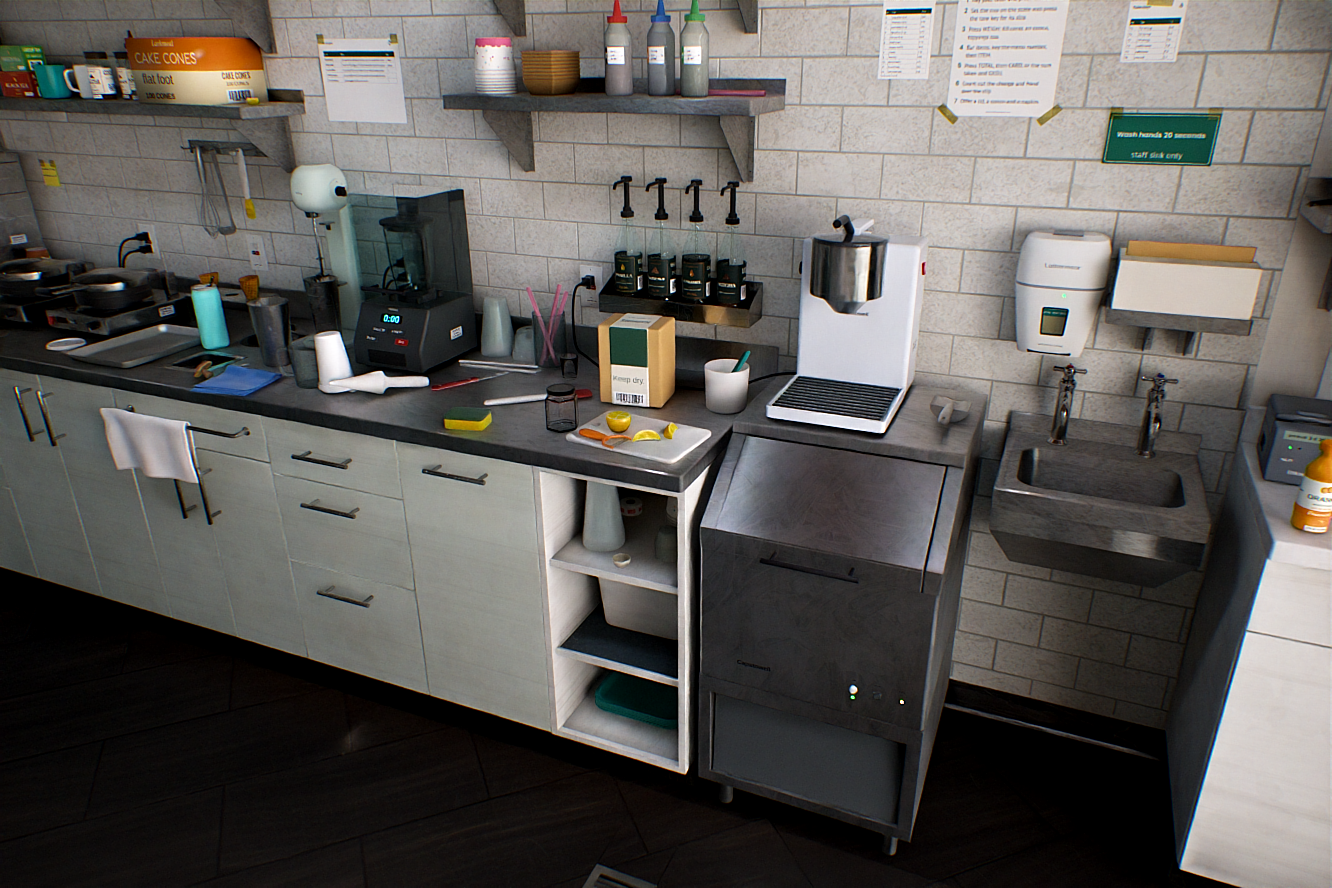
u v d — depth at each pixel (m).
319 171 2.546
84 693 2.684
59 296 2.993
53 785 2.352
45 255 3.220
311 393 2.359
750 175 2.261
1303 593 1.660
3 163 3.146
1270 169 1.846
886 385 2.118
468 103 2.230
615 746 2.286
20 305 2.889
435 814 2.246
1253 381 1.998
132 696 2.668
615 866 2.098
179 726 2.548
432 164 2.620
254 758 2.430
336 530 2.398
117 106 2.689
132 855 2.145
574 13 2.295
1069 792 2.299
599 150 2.401
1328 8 1.723
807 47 2.105
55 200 3.303
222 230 2.933
